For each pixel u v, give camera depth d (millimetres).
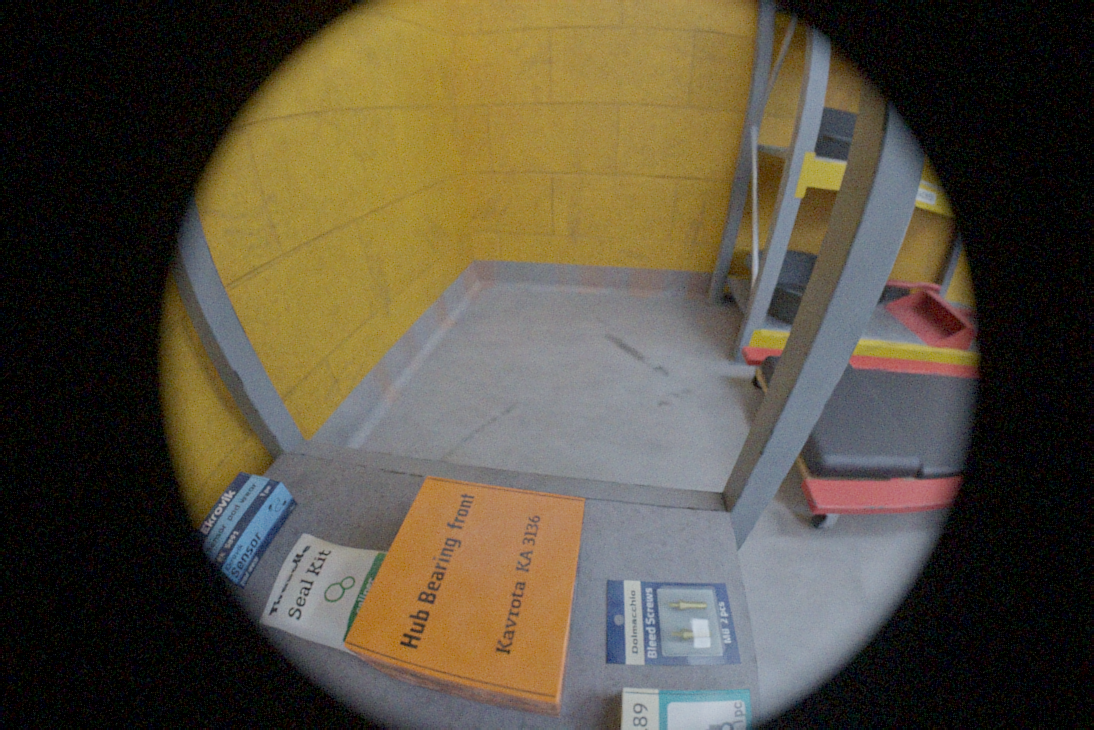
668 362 971
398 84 740
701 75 910
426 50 822
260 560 338
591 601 328
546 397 854
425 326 1004
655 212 1150
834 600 471
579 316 1180
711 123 978
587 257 1268
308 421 599
